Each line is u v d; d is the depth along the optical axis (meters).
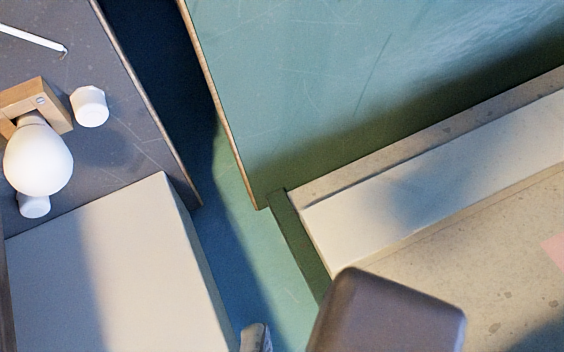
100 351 0.543
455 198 0.650
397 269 0.646
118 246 0.610
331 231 0.651
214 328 0.538
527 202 0.670
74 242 0.622
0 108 0.466
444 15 0.584
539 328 0.584
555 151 0.666
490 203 0.667
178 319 0.549
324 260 0.634
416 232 0.635
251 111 0.573
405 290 0.085
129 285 0.580
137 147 0.613
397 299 0.084
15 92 0.475
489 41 0.662
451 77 0.691
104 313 0.566
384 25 0.555
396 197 0.663
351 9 0.516
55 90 0.503
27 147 0.435
